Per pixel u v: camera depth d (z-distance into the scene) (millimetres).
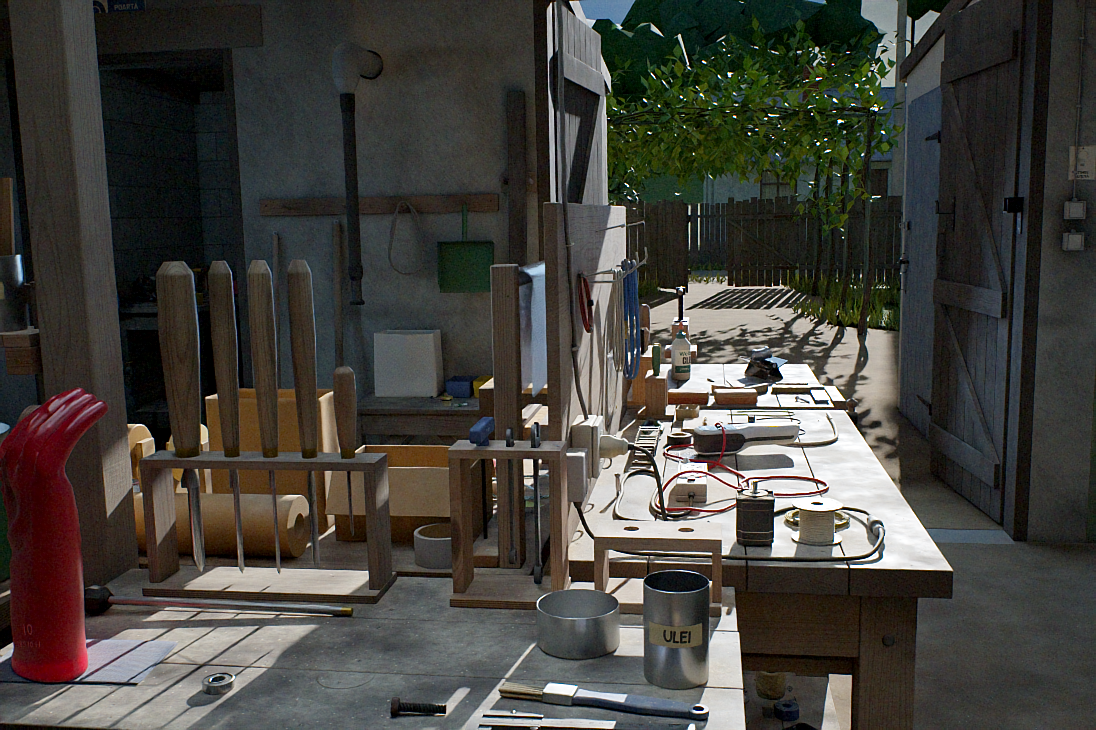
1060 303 4156
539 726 1054
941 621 3500
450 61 4359
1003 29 4381
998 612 3567
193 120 7542
